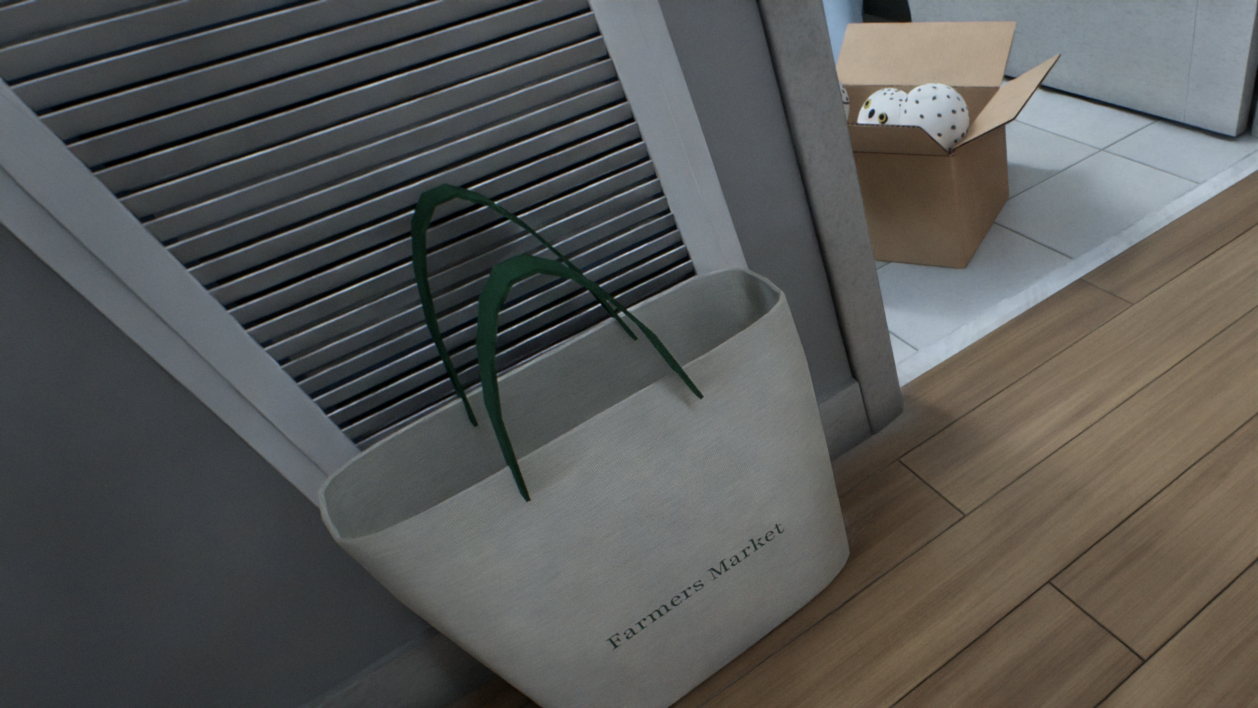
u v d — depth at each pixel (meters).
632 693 0.690
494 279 0.435
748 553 0.695
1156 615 0.747
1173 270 1.131
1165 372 0.984
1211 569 0.774
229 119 0.463
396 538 0.496
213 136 0.459
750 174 0.697
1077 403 0.963
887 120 1.097
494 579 0.546
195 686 0.628
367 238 0.535
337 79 0.482
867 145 1.074
